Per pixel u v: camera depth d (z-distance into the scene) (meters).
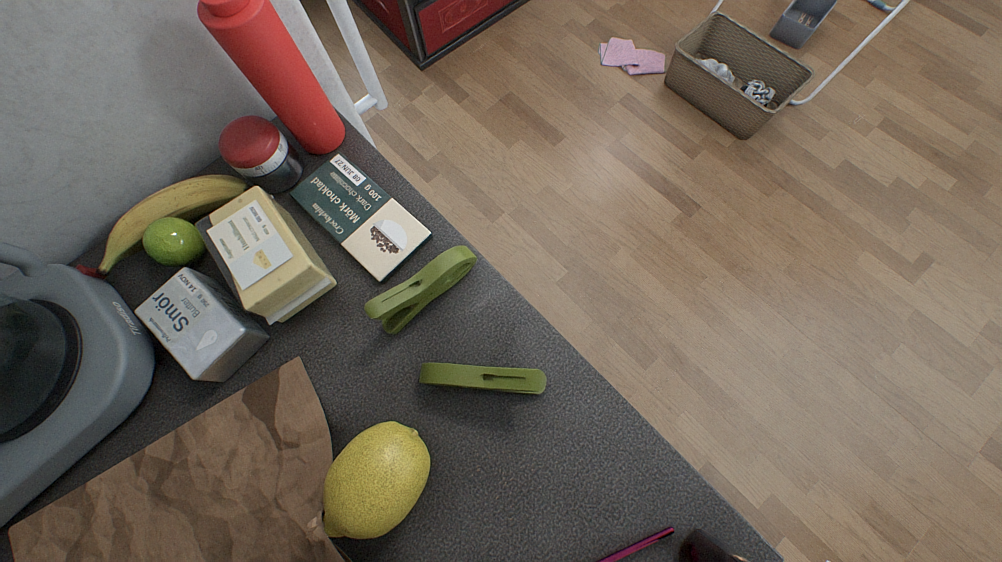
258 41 0.313
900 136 1.427
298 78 0.359
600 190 1.423
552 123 1.516
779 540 1.085
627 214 1.391
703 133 1.471
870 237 1.323
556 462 0.343
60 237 0.406
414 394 0.366
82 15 0.304
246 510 0.343
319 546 0.312
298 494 0.343
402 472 0.287
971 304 1.244
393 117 1.561
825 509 1.101
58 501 0.352
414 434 0.325
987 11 1.570
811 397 1.187
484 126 1.528
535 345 0.374
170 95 0.383
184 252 0.385
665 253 1.342
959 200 1.346
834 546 1.075
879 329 1.235
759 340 1.243
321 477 0.336
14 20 0.283
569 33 1.641
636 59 1.554
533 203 1.421
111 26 0.320
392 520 0.288
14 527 0.348
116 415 0.352
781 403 1.186
